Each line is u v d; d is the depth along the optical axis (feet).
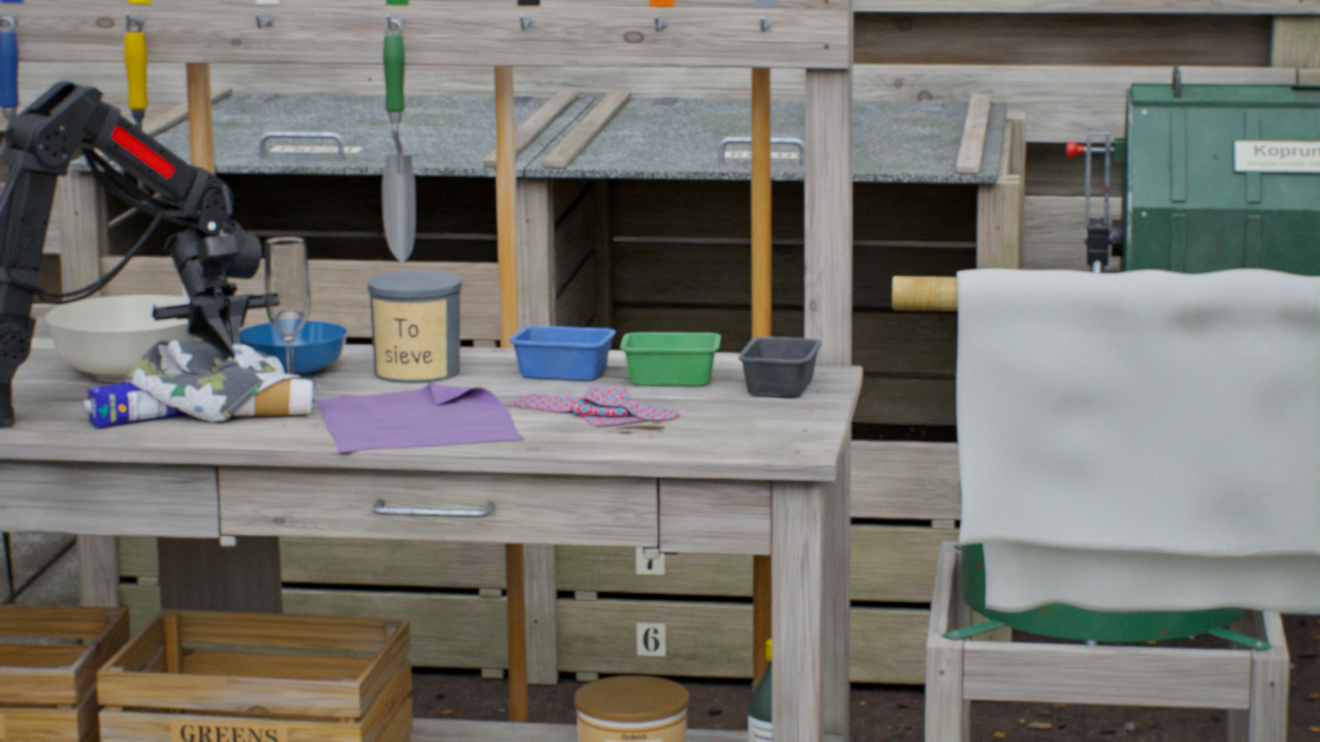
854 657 17.348
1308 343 7.943
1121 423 8.060
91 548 17.745
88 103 12.381
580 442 12.125
